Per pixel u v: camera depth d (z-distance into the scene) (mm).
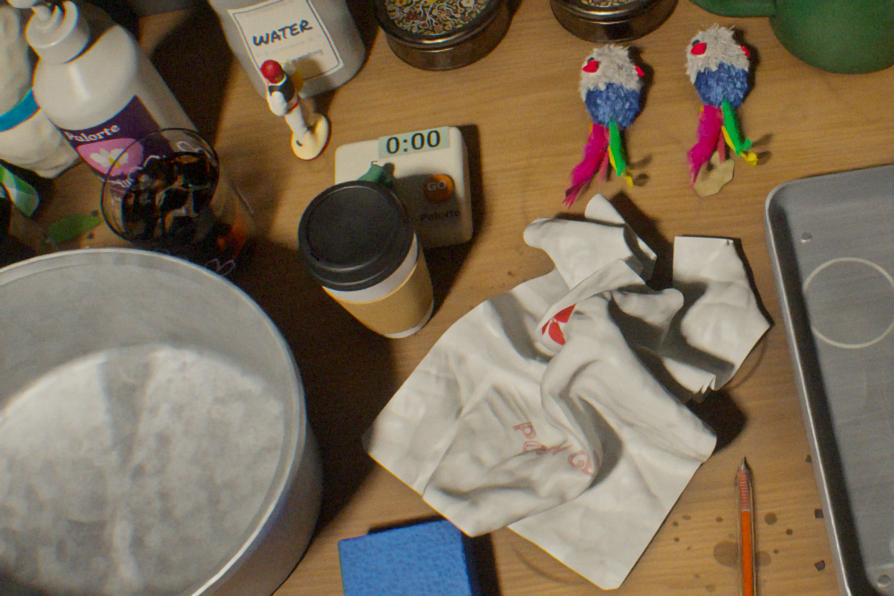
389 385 672
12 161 699
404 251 609
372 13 817
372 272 597
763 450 650
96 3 802
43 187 746
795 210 723
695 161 739
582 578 613
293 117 723
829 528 604
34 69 663
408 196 701
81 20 614
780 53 792
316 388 670
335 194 618
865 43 748
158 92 678
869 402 659
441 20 769
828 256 707
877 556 613
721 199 734
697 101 773
